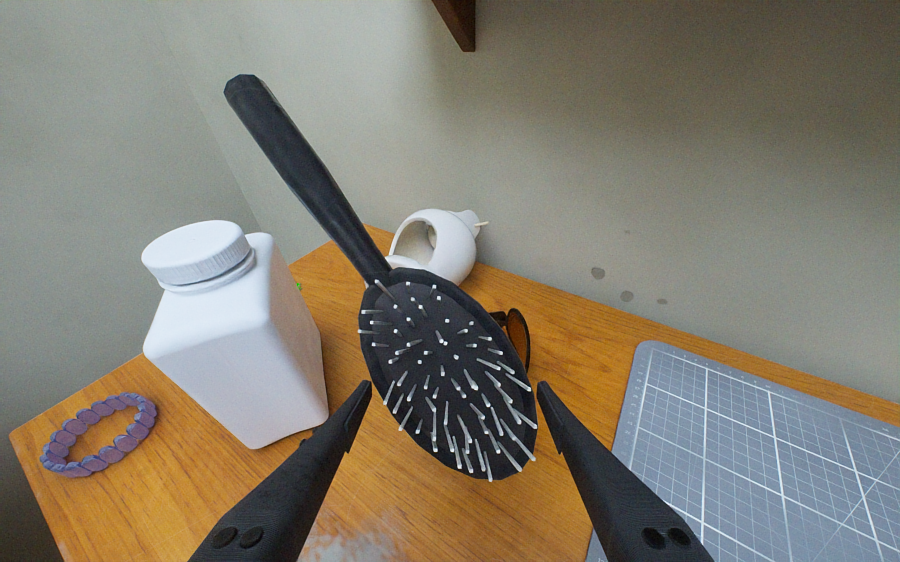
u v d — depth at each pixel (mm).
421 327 138
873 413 281
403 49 374
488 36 318
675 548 68
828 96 225
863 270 267
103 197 625
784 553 209
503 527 226
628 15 256
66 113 554
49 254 590
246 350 202
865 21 200
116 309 697
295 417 261
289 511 78
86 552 223
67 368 661
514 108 345
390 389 128
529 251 443
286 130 143
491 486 246
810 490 236
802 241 278
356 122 480
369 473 256
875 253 258
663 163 300
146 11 594
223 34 527
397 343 138
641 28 256
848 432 267
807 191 258
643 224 341
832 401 290
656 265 359
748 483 241
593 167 336
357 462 263
